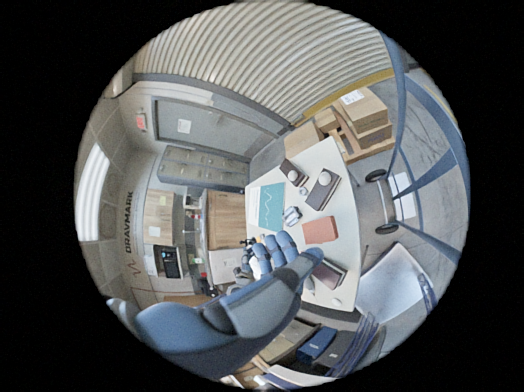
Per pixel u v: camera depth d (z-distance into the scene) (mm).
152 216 1024
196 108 948
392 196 519
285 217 404
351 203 254
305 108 1110
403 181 461
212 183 1778
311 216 349
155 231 1003
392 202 539
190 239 1569
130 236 741
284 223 437
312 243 308
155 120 762
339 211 279
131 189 921
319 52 354
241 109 1120
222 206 1639
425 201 281
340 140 831
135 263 639
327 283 200
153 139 1046
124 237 631
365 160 743
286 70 619
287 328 659
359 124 465
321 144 342
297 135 969
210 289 1187
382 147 551
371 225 660
